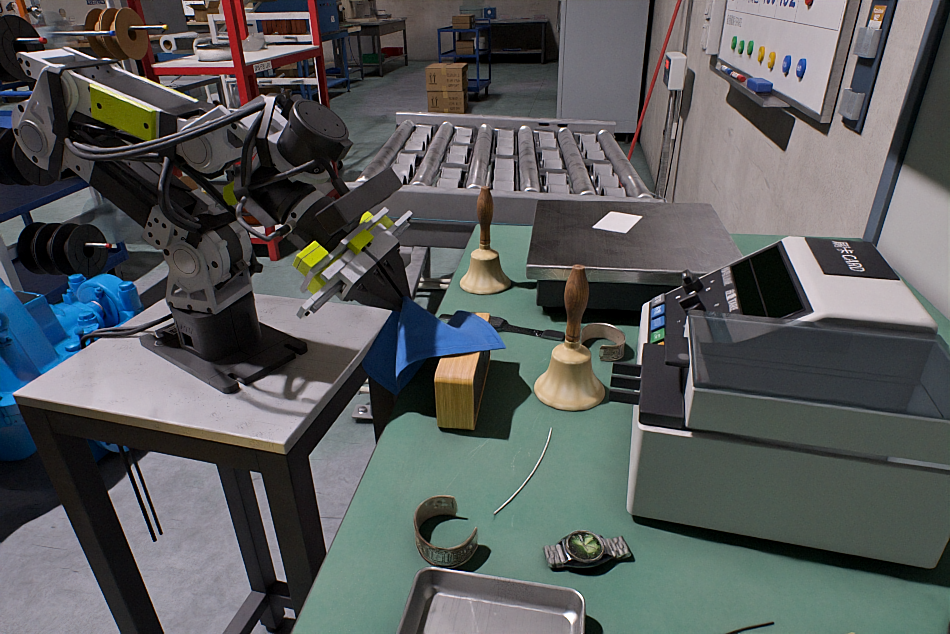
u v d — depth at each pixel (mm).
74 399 742
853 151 1266
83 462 822
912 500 464
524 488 588
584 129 2514
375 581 500
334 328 883
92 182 734
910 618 461
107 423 733
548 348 813
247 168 641
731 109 2295
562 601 467
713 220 985
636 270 825
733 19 2266
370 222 708
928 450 442
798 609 469
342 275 658
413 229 1754
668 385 529
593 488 586
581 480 596
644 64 5543
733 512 513
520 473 607
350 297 680
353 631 461
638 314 891
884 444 449
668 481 516
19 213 2428
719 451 489
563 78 5307
